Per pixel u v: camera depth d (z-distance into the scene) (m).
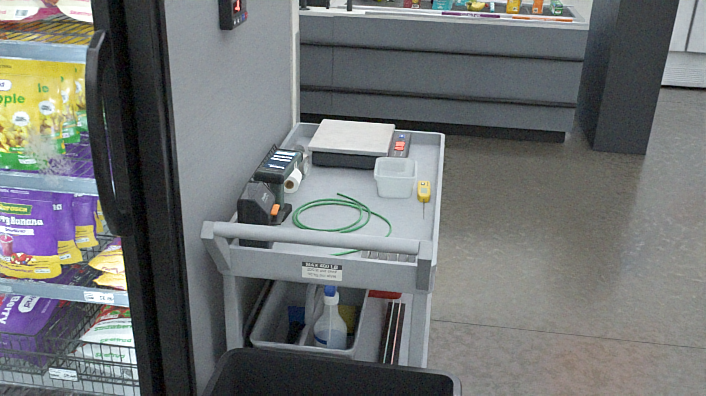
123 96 1.268
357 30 4.832
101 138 1.204
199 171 1.506
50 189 1.514
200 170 1.512
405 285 1.531
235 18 1.568
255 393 1.550
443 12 4.788
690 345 2.850
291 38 2.296
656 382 2.632
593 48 5.137
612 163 4.671
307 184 1.994
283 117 2.261
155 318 1.516
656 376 2.664
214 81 1.554
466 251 3.511
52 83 1.553
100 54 1.175
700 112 5.780
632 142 4.811
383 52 4.870
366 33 4.832
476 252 3.505
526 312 3.032
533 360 2.731
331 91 5.041
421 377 1.472
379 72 4.933
